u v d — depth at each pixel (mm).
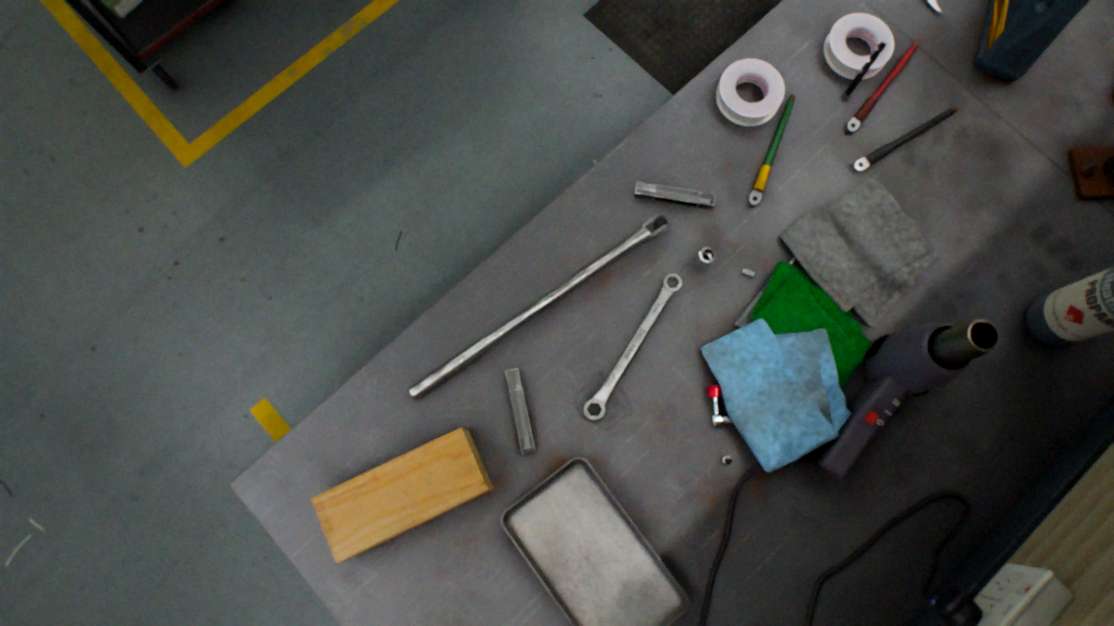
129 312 2019
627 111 2148
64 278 2041
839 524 1021
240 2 2236
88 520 1895
